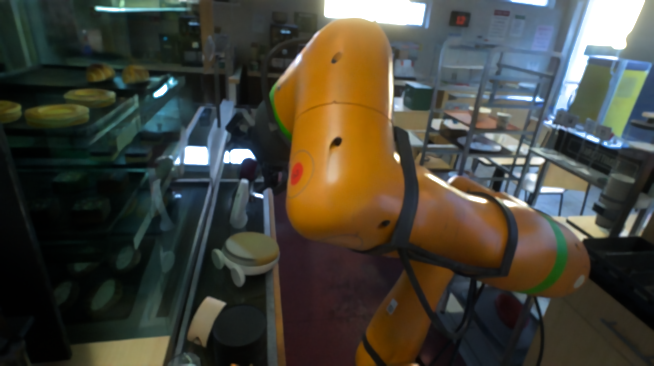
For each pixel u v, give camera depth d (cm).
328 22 480.8
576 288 53.9
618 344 114.2
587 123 160.6
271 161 50.9
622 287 112.6
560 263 48.2
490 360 194.5
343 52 33.5
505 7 520.6
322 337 198.0
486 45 212.7
